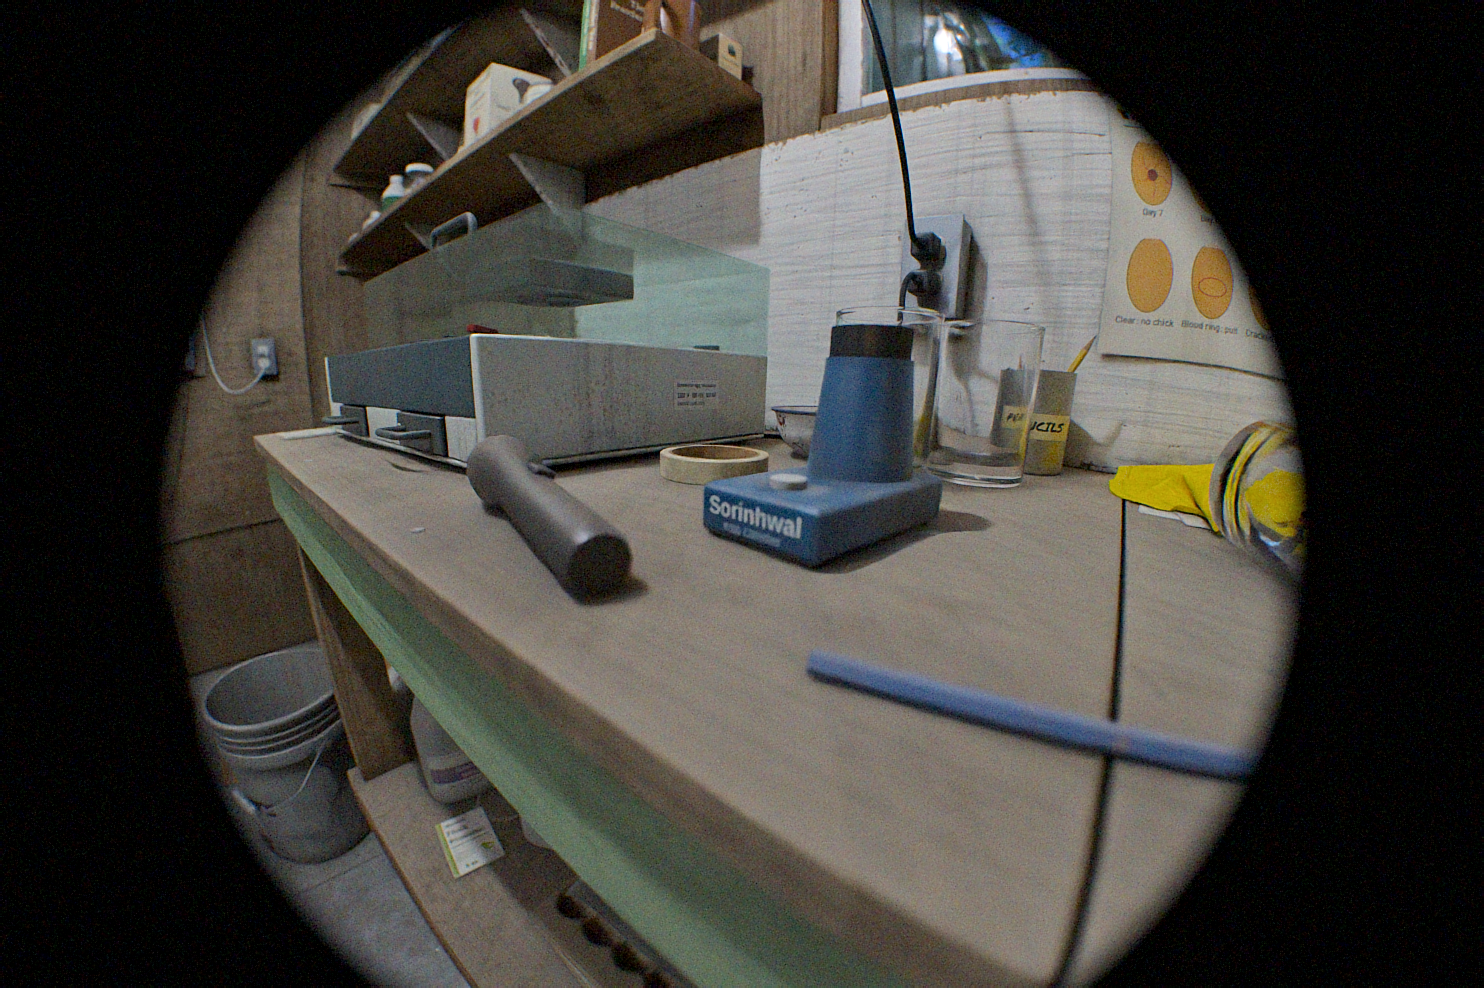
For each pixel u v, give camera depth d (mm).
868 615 174
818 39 601
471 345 334
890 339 244
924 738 113
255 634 1543
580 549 171
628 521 276
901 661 145
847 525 218
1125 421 491
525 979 544
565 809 177
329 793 872
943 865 81
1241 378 409
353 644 777
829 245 658
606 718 120
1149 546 261
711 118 722
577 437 411
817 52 608
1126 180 430
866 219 618
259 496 1480
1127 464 498
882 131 576
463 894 647
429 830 747
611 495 334
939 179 551
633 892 158
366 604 328
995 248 533
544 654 143
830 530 209
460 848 717
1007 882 77
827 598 186
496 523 265
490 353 339
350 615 766
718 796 98
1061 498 375
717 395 540
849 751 109
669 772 107
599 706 122
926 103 545
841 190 629
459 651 212
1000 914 71
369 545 241
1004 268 532
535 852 730
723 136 733
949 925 70
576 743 133
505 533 249
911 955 75
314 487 339
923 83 575
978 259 548
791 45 627
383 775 847
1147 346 458
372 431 510
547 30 790
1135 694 128
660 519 282
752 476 265
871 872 80
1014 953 64
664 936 152
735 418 574
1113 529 293
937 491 280
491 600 176
